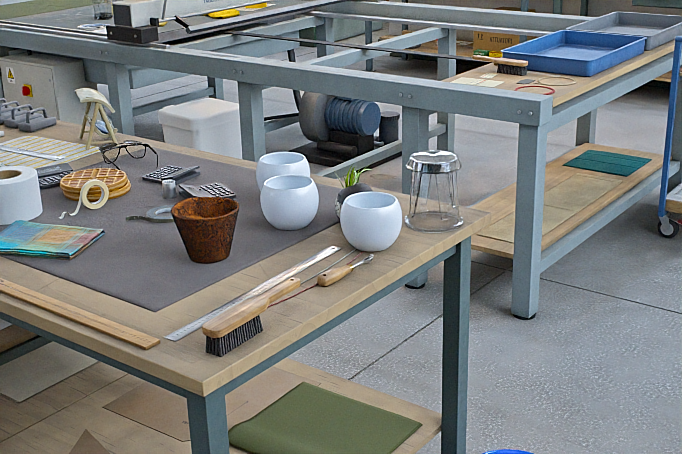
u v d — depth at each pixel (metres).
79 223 2.357
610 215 4.316
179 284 1.999
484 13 5.424
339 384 2.777
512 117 3.516
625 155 5.004
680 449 2.945
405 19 5.699
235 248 2.177
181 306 1.902
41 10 6.043
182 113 4.666
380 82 3.832
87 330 1.815
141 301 1.926
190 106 4.796
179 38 5.248
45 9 6.081
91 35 4.918
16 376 2.862
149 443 2.519
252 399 2.709
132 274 2.054
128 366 1.829
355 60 4.928
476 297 3.997
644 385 3.303
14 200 2.347
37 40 5.129
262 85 4.397
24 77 5.348
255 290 1.960
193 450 1.759
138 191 2.576
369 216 2.082
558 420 3.113
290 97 7.466
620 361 3.463
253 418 2.599
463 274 2.380
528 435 3.038
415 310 3.897
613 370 3.404
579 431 3.051
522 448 2.972
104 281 2.023
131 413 2.657
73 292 1.979
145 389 2.777
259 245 2.190
